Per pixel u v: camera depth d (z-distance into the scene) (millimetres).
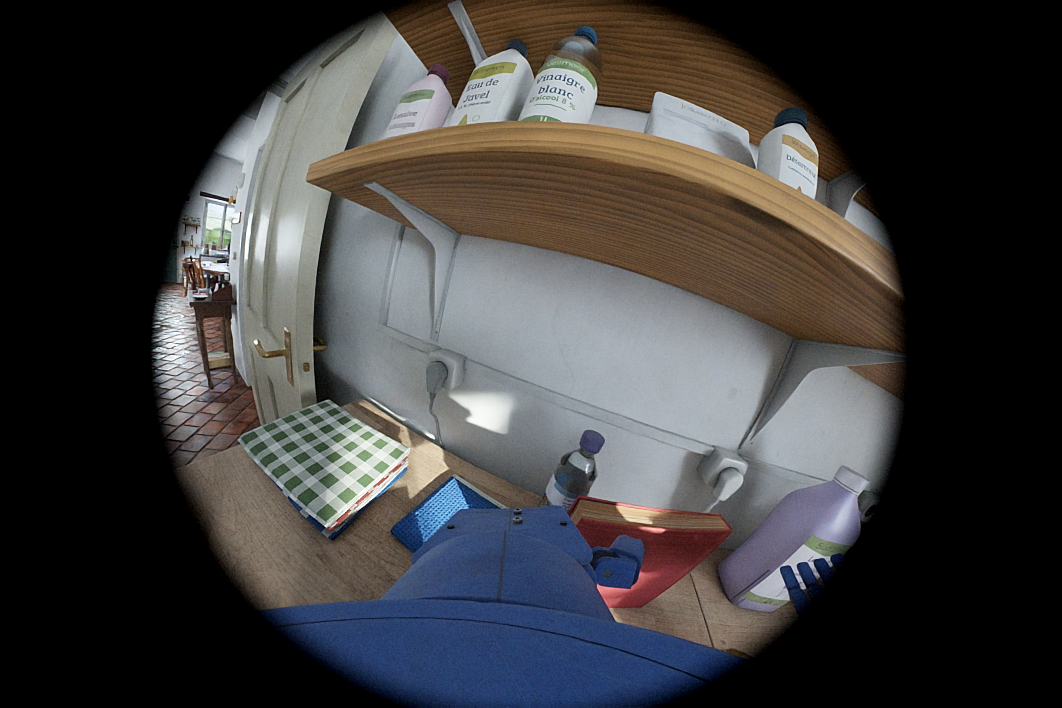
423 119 206
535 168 125
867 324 93
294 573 123
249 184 729
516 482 433
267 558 118
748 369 274
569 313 343
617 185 118
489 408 416
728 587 201
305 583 121
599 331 335
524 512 124
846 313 103
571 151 101
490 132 110
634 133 89
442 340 419
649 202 123
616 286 315
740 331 270
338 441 286
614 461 364
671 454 333
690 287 261
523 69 165
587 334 341
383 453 306
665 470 340
